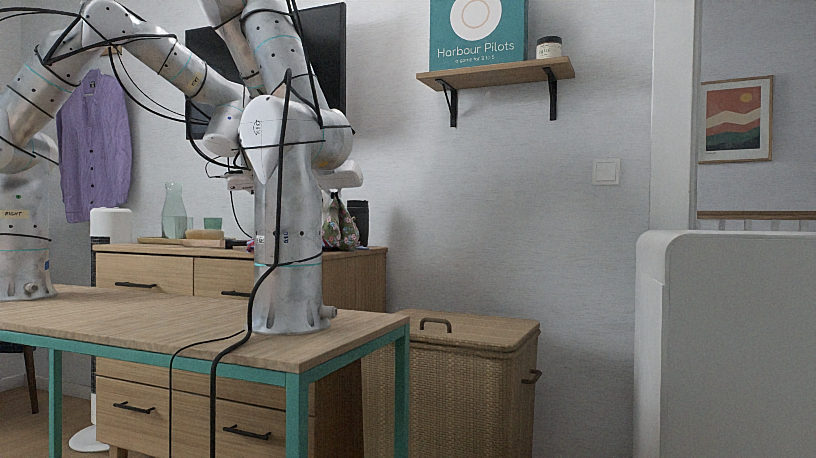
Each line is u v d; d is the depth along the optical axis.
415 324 1.463
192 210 2.252
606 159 1.560
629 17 1.535
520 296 1.681
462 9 1.617
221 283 1.591
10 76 2.661
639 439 1.300
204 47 1.997
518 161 1.675
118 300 1.258
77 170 2.465
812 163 3.349
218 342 0.849
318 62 1.790
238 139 1.434
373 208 1.893
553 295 1.639
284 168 0.910
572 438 1.625
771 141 3.416
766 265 1.007
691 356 1.046
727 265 1.025
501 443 1.267
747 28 3.477
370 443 1.427
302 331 0.913
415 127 1.819
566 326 1.625
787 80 3.394
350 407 1.643
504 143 1.693
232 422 1.583
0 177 1.271
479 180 1.729
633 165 1.538
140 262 1.731
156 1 2.311
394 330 1.031
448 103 1.708
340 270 1.571
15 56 2.681
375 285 1.785
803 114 3.364
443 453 1.332
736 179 3.517
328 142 0.980
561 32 1.614
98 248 1.805
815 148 3.342
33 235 1.275
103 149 2.404
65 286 1.495
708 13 3.565
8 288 1.242
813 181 3.349
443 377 1.321
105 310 1.126
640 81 1.526
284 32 1.032
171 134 2.292
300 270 0.926
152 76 2.332
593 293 1.591
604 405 1.585
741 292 1.020
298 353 0.785
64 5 2.561
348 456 1.638
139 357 0.861
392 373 1.386
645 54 1.520
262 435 1.495
